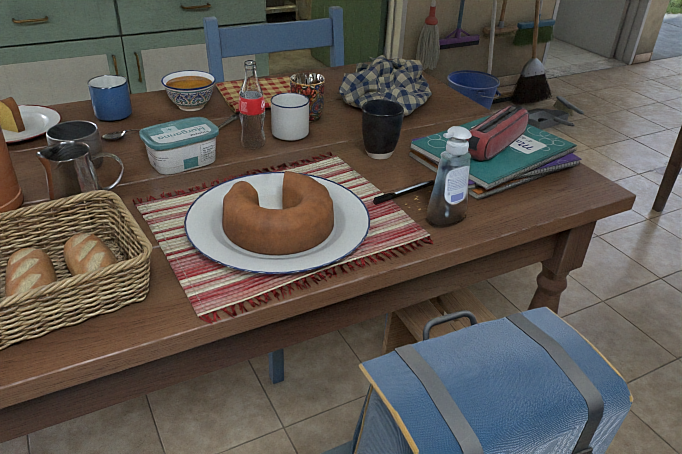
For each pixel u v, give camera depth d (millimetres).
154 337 777
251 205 918
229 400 1658
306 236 917
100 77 1314
